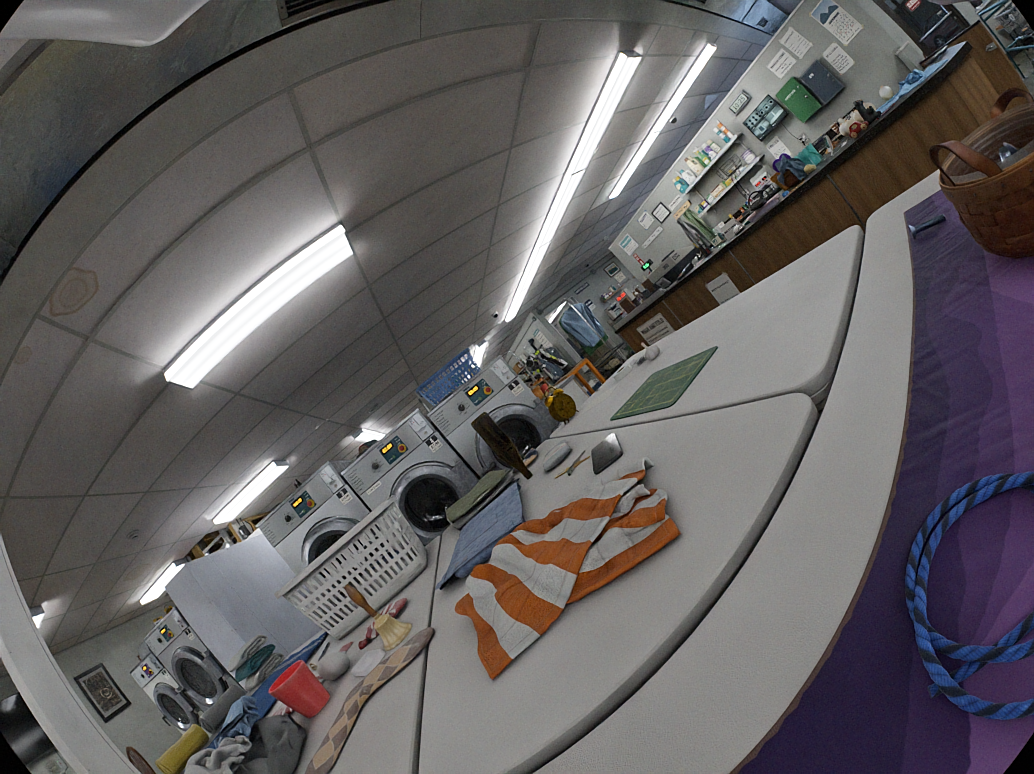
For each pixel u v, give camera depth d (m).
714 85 2.682
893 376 0.190
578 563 0.342
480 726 0.217
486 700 0.252
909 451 0.134
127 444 1.097
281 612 2.339
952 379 0.121
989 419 0.076
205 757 0.159
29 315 0.316
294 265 1.351
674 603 0.228
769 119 2.275
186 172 0.628
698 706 0.128
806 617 0.126
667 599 0.238
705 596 0.214
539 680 0.243
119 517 1.269
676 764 0.098
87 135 0.236
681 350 0.938
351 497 2.124
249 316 1.334
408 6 0.658
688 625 0.206
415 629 0.541
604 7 1.051
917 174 0.601
